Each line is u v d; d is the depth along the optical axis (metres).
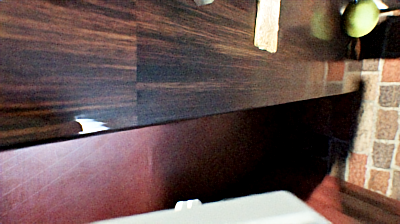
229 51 0.228
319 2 0.428
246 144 0.911
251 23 0.254
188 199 0.675
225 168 0.806
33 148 0.370
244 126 0.881
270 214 0.075
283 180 0.945
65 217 0.422
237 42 0.237
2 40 0.101
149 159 0.556
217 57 0.215
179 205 0.142
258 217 0.074
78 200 0.436
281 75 0.332
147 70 0.158
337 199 0.844
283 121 1.212
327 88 0.549
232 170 0.844
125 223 0.086
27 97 0.109
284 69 0.338
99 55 0.132
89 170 0.444
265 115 1.009
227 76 0.230
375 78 0.944
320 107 1.088
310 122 1.124
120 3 0.138
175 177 0.627
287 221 0.071
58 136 0.121
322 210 0.763
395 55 0.899
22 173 0.364
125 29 0.142
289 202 0.082
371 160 0.978
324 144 1.092
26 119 0.110
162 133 0.575
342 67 0.654
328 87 0.556
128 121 0.151
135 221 0.086
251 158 0.957
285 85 0.348
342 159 1.048
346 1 0.594
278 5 0.288
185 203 0.145
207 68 0.206
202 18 0.194
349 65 0.733
